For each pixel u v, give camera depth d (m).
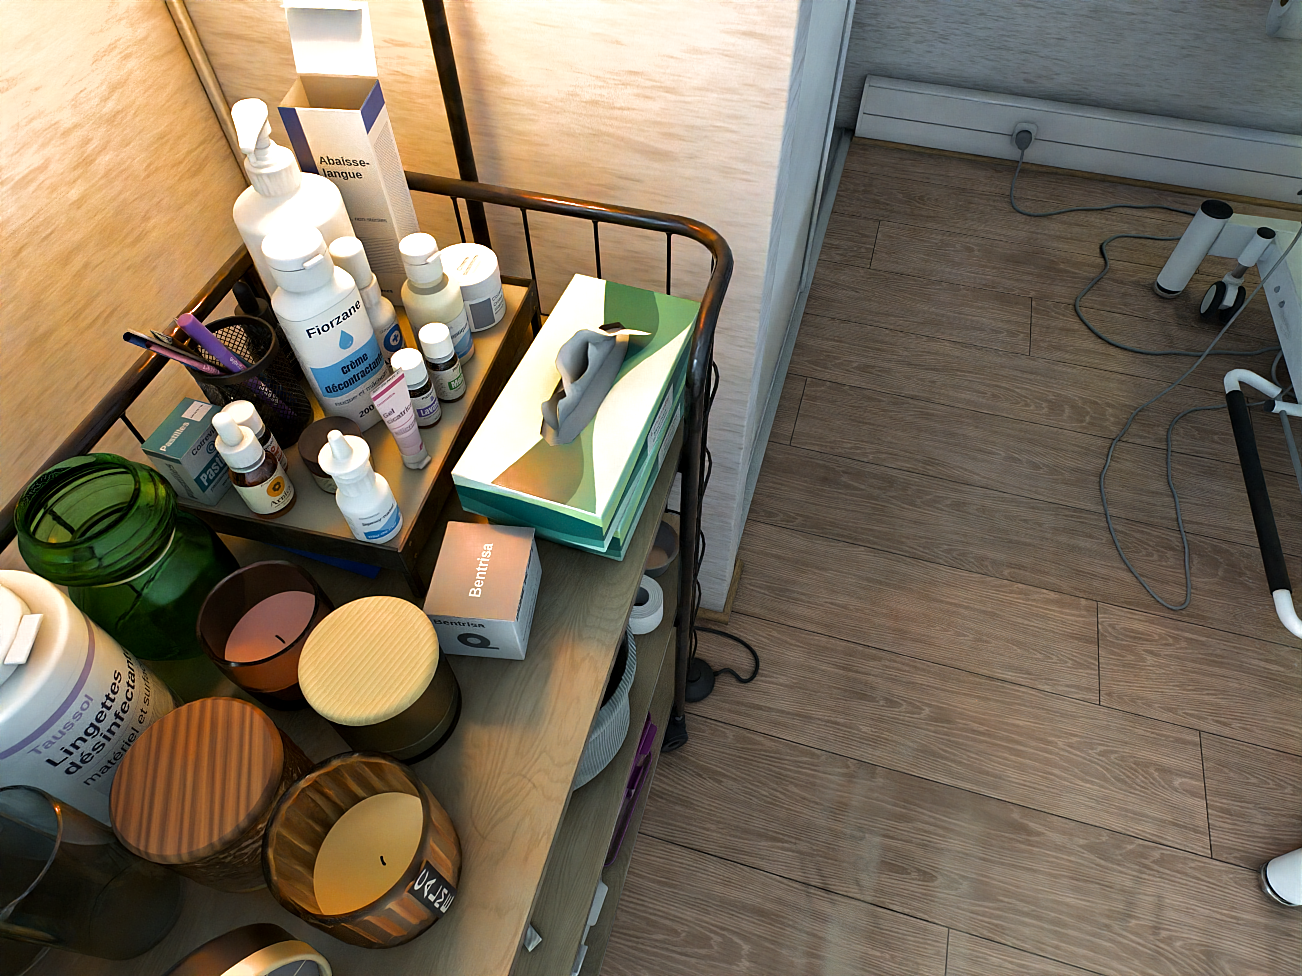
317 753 0.566
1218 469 1.577
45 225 0.693
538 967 0.749
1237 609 1.400
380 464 0.638
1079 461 1.589
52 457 0.548
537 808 0.544
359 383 0.623
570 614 0.629
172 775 0.463
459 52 0.723
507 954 0.494
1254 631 1.376
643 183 0.774
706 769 1.242
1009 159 2.167
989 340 1.785
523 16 0.681
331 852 0.507
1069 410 1.666
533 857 0.526
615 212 0.708
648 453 0.654
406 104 0.779
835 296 1.870
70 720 0.458
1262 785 1.227
